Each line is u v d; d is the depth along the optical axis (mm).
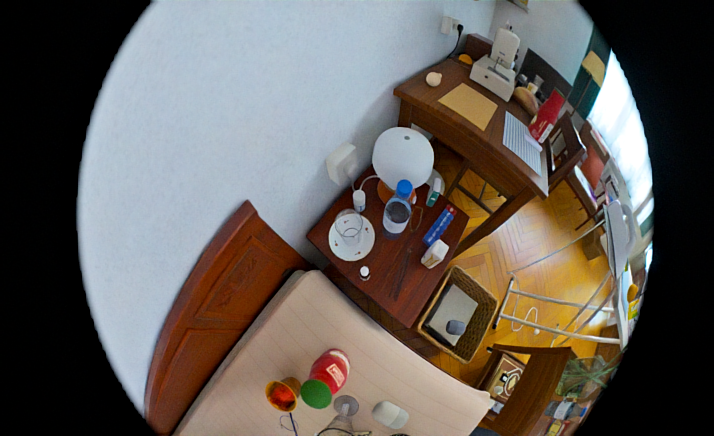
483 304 776
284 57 208
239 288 342
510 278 925
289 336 410
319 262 829
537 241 1017
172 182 156
